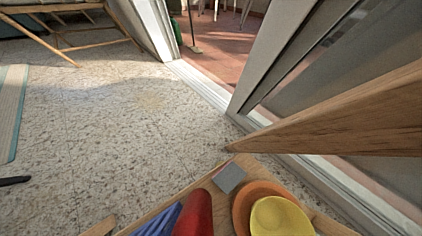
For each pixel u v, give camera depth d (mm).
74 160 428
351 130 58
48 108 578
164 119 558
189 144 481
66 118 543
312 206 364
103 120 543
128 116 562
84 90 669
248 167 307
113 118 552
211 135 511
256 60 231
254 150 199
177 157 446
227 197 265
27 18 1000
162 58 849
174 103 627
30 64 823
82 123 529
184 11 2048
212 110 604
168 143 482
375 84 51
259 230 212
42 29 1094
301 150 99
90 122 534
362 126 53
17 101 595
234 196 255
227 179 263
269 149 149
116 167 417
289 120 97
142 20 601
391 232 271
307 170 356
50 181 384
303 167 362
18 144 459
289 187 395
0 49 949
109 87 693
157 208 249
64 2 592
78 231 314
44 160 424
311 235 188
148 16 599
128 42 1120
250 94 329
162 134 508
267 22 171
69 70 791
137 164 427
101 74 774
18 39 1083
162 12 637
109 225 307
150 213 243
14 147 447
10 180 348
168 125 537
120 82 726
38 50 959
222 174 269
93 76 757
